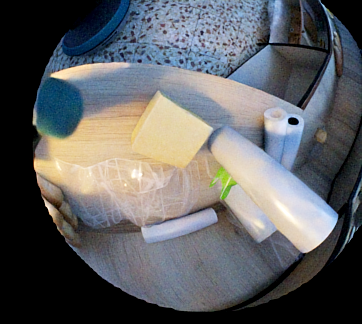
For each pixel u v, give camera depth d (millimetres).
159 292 127
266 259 297
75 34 212
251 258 309
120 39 598
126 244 265
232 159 208
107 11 274
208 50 978
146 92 169
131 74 145
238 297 135
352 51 389
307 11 508
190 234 388
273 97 311
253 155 191
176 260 276
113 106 152
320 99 555
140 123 163
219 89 226
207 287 189
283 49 961
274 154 354
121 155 193
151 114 147
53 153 103
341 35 419
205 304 102
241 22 930
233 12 835
